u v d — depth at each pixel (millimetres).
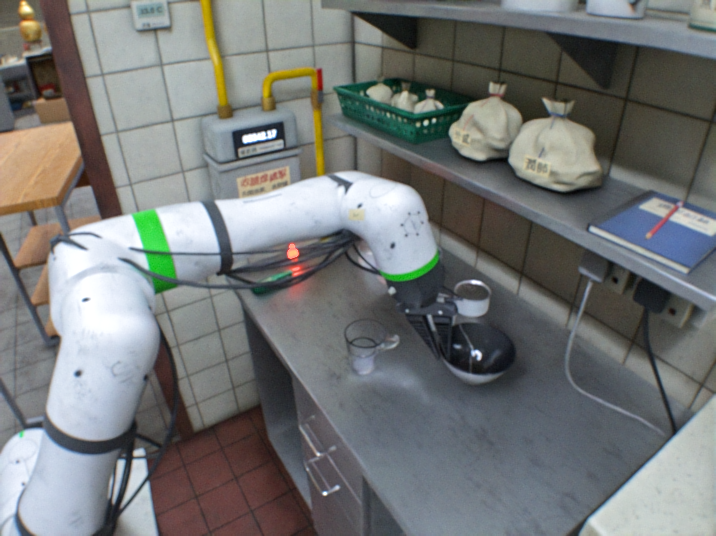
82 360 462
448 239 1342
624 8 587
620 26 525
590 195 777
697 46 459
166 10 1109
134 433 543
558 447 786
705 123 679
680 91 696
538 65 911
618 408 842
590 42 715
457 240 1308
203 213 673
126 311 484
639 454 763
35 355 2209
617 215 681
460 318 1093
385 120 1053
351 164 1658
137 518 859
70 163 1694
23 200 1413
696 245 604
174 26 1154
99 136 1166
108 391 478
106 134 1186
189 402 1746
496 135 852
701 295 540
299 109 1455
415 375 943
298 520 1524
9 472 667
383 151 1488
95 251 562
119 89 1152
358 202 726
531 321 1077
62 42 1023
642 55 729
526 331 1048
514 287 1169
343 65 1465
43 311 2515
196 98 1270
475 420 844
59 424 484
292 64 1374
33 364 2155
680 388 848
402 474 754
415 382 927
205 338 1655
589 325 1000
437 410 866
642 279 664
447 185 1273
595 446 783
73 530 531
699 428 605
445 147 990
